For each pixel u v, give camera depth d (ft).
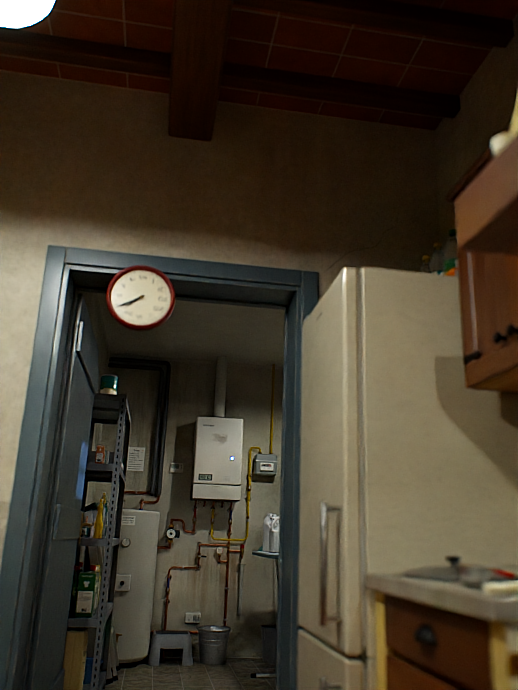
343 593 5.846
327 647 6.281
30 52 8.571
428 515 6.128
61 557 9.451
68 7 8.109
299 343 8.816
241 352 18.923
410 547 6.010
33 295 8.385
